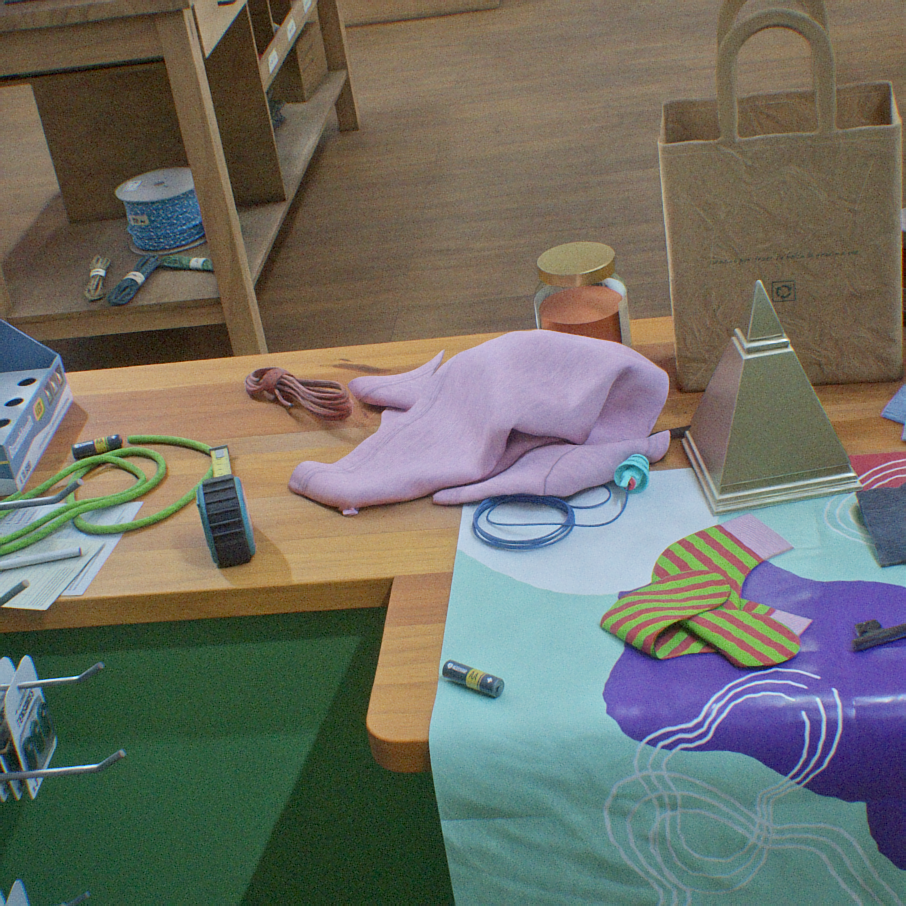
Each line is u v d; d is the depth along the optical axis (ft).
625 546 4.378
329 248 14.368
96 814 5.127
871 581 4.083
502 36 19.316
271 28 13.915
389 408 5.247
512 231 14.086
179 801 5.066
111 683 4.845
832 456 4.419
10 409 5.370
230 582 4.524
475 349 4.998
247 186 13.649
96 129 13.507
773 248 4.781
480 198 14.874
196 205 13.064
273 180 13.600
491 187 15.073
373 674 4.739
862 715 3.663
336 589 4.471
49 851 5.230
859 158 4.601
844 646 3.879
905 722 3.643
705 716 3.723
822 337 4.904
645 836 3.833
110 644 4.769
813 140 4.595
